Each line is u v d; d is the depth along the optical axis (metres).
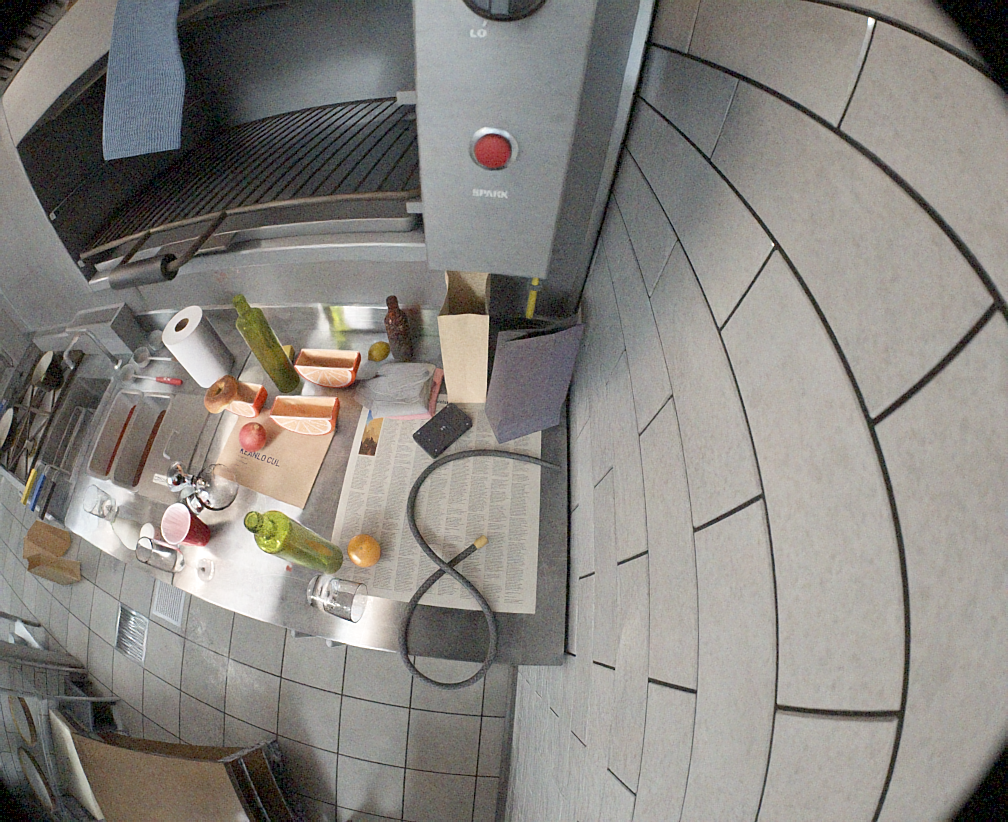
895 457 0.106
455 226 0.255
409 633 0.640
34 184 0.123
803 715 0.116
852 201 0.119
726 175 0.250
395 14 0.307
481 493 0.791
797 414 0.188
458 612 0.667
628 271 0.534
